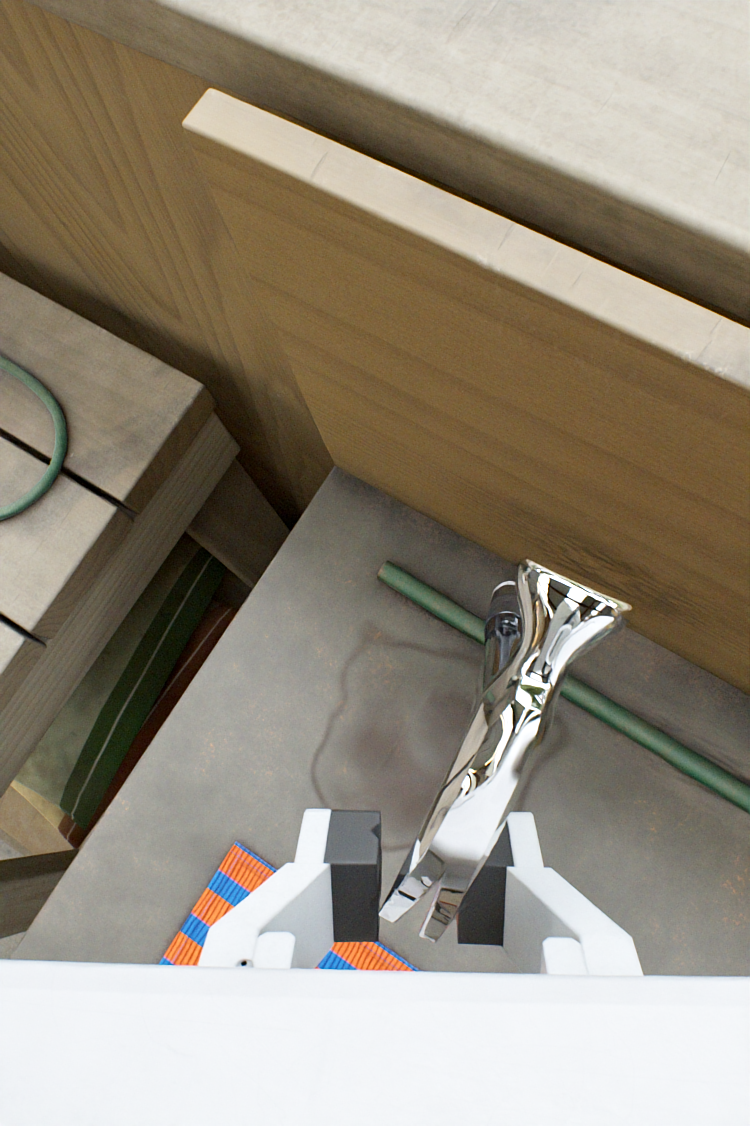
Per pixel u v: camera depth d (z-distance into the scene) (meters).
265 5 0.313
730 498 0.336
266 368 0.681
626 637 0.594
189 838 0.593
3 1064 0.101
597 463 0.377
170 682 1.203
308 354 0.462
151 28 0.340
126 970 0.115
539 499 0.460
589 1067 0.100
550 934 0.136
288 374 0.662
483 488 0.497
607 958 0.125
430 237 0.291
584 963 0.124
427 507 0.607
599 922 0.132
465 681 0.599
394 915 0.140
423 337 0.362
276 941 0.129
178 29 0.330
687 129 0.279
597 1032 0.104
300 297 0.399
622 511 0.410
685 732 0.573
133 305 0.736
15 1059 0.102
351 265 0.341
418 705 0.598
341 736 0.599
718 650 0.523
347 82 0.303
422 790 0.583
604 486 0.395
